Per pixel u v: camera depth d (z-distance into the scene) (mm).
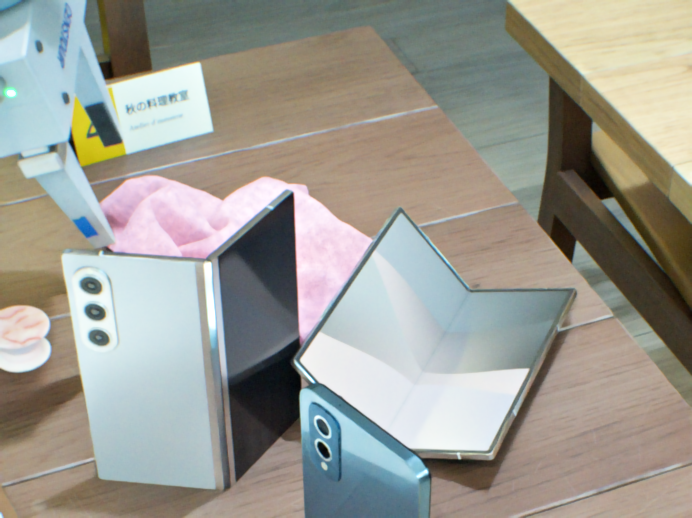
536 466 893
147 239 980
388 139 1132
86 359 819
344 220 1060
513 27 1292
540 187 2339
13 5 776
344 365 899
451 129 1143
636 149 1157
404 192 1084
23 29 760
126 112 1104
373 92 1178
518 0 1286
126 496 872
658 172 1136
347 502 712
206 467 864
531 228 1056
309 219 1014
